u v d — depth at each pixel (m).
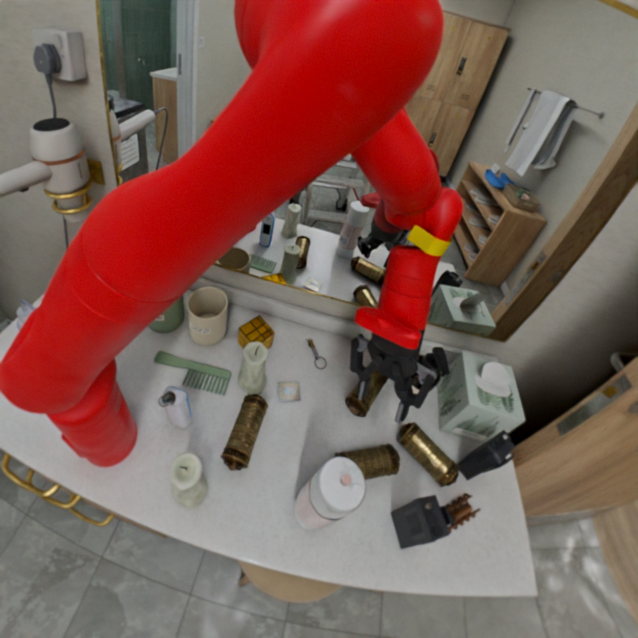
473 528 0.405
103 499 0.367
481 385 0.521
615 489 0.653
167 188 0.149
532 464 0.521
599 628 0.623
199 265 0.187
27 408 0.249
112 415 0.358
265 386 0.576
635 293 0.515
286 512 0.406
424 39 0.123
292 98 0.124
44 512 0.719
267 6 0.126
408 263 0.392
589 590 0.684
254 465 0.456
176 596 0.634
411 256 0.392
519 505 0.436
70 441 0.345
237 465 0.425
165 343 0.611
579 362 0.635
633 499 0.747
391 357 0.429
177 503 0.389
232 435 0.459
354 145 0.162
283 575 0.500
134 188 0.163
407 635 0.606
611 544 0.793
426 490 0.456
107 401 0.341
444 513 0.356
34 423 0.424
